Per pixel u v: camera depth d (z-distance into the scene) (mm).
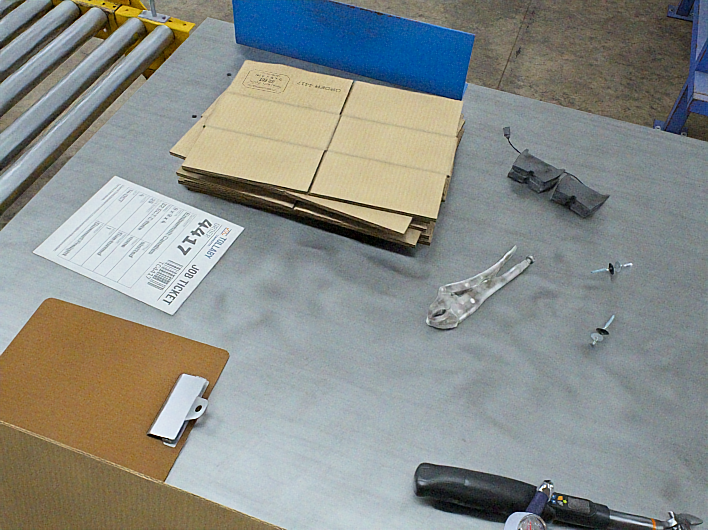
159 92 1472
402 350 1085
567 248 1247
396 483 945
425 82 1509
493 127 1461
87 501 887
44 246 1178
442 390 1043
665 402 1052
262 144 1276
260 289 1147
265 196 1240
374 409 1016
